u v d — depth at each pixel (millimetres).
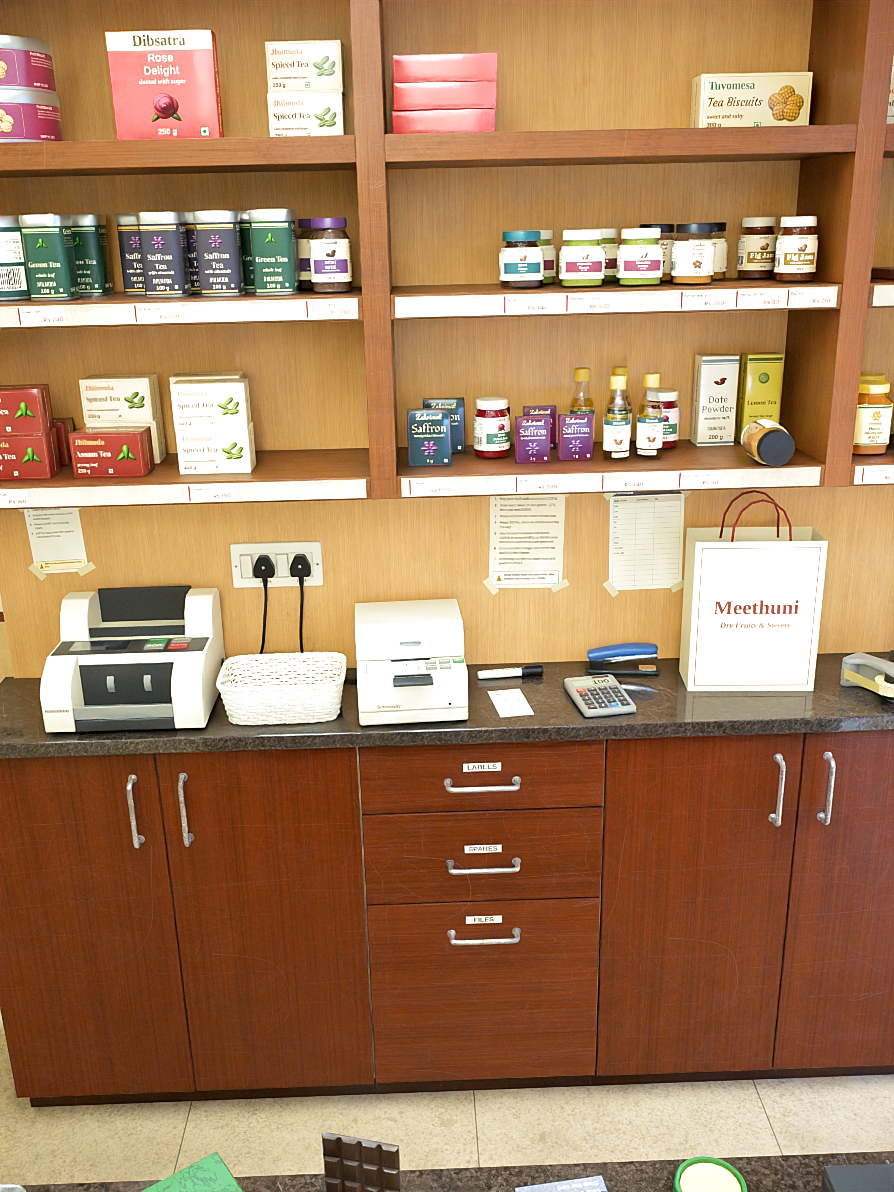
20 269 1828
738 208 1976
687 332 2046
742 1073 2345
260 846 2060
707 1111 2272
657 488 1877
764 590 2032
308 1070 2237
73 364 2034
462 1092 2336
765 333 2051
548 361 2057
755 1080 2350
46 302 1764
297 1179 1050
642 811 2058
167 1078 2234
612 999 2199
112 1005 2170
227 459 1902
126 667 2007
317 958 2147
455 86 1730
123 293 1958
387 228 1728
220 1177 787
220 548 2159
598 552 2184
